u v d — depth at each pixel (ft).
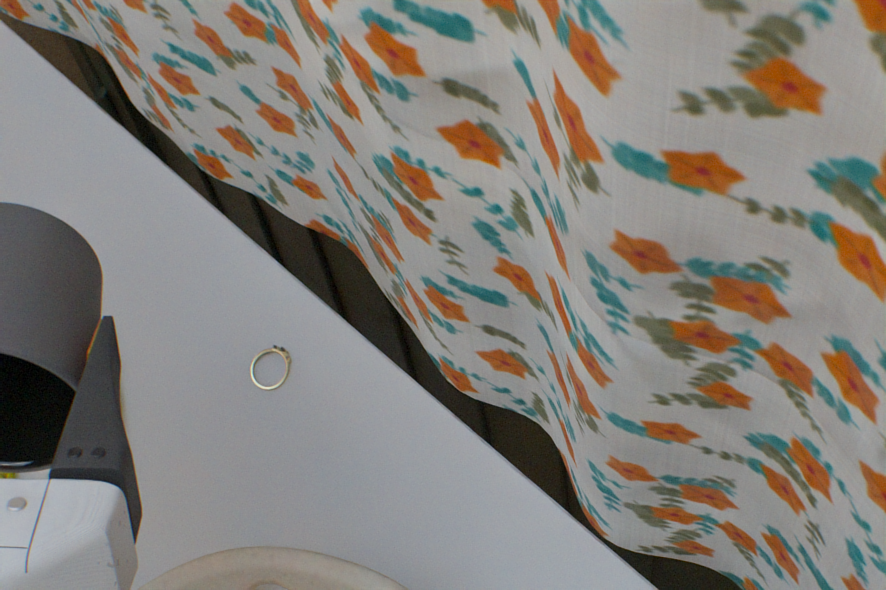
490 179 1.593
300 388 2.263
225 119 2.155
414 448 2.225
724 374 1.496
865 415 1.323
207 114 2.172
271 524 2.193
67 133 2.432
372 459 2.221
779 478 1.661
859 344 1.240
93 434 1.357
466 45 1.365
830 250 1.166
